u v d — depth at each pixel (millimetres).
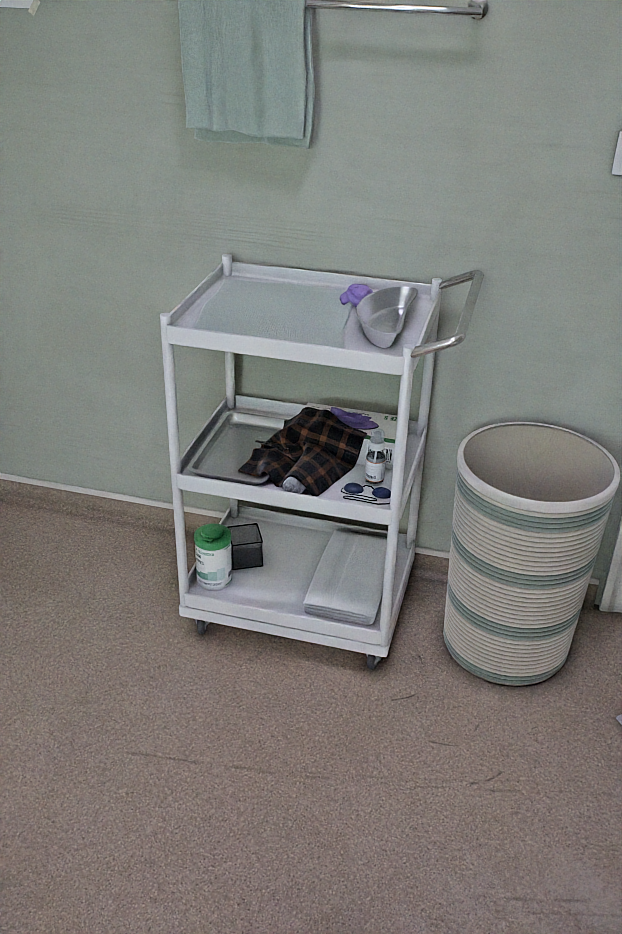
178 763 1900
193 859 1713
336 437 2011
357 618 2072
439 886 1678
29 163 2132
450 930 1607
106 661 2145
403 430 1742
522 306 2001
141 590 2363
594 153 1804
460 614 2076
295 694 2070
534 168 1847
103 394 2421
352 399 2232
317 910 1633
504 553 1897
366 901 1650
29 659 2145
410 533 2297
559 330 2007
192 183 2053
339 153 1933
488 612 2002
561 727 2005
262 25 1764
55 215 2184
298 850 1734
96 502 2621
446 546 2386
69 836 1749
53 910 1622
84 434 2508
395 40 1792
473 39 1755
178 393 2357
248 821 1786
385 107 1861
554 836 1773
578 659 2185
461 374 2123
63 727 1974
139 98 1985
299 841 1751
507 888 1678
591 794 1857
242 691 2074
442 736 1976
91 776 1868
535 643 2020
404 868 1707
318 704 2046
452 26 1753
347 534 2304
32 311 2344
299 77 1787
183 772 1881
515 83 1776
